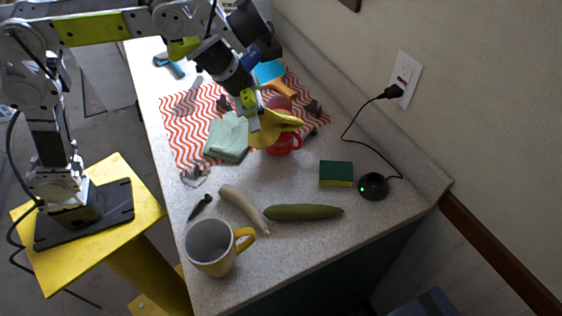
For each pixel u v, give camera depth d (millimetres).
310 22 928
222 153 758
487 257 593
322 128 840
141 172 1890
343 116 869
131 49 1123
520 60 426
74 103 2331
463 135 558
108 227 687
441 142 613
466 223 612
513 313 598
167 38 441
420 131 657
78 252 655
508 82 451
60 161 541
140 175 1875
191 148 801
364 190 685
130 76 2132
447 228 687
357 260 738
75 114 2250
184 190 718
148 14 410
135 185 765
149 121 873
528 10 396
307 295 764
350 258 696
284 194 705
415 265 866
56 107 525
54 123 489
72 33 396
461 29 490
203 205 691
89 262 640
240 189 716
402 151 706
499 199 536
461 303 736
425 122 634
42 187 567
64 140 531
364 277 925
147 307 1377
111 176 785
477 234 595
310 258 607
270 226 654
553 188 446
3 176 1809
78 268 633
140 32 424
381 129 751
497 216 552
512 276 554
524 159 470
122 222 693
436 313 547
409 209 673
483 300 662
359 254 707
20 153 2012
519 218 513
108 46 1935
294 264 600
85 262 641
